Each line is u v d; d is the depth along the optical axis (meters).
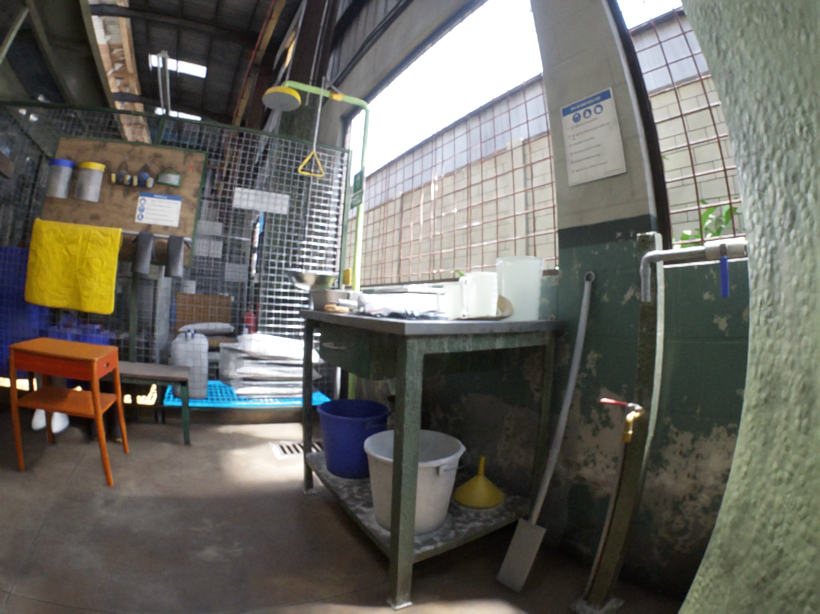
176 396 2.057
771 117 0.157
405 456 0.790
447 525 0.932
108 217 1.820
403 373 0.821
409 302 1.443
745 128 0.195
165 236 1.939
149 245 1.862
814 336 0.123
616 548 0.636
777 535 0.102
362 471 1.254
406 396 0.806
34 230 1.440
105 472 1.032
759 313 0.191
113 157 1.841
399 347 0.846
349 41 3.946
